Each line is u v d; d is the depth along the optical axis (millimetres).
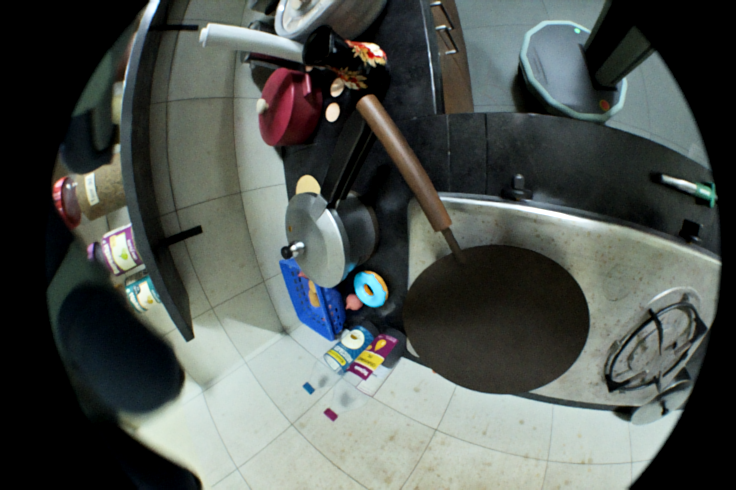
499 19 427
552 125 164
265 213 534
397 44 225
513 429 264
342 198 305
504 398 349
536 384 170
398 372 488
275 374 465
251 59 260
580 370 159
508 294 174
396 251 406
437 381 445
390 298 468
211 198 379
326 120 382
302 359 532
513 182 178
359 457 265
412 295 241
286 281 607
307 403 390
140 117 106
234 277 474
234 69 293
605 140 118
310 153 450
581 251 139
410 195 341
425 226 248
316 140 422
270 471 198
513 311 176
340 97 337
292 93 291
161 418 184
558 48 274
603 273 125
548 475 122
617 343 112
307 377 469
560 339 144
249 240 503
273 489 160
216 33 95
